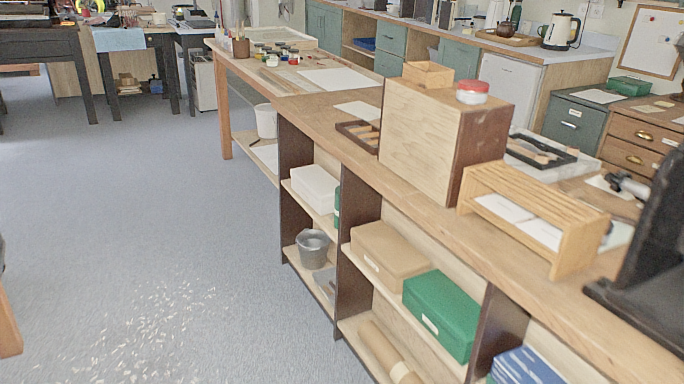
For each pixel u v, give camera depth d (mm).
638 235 812
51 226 2617
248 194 3040
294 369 1822
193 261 2393
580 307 898
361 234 1632
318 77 2366
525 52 2996
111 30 3736
